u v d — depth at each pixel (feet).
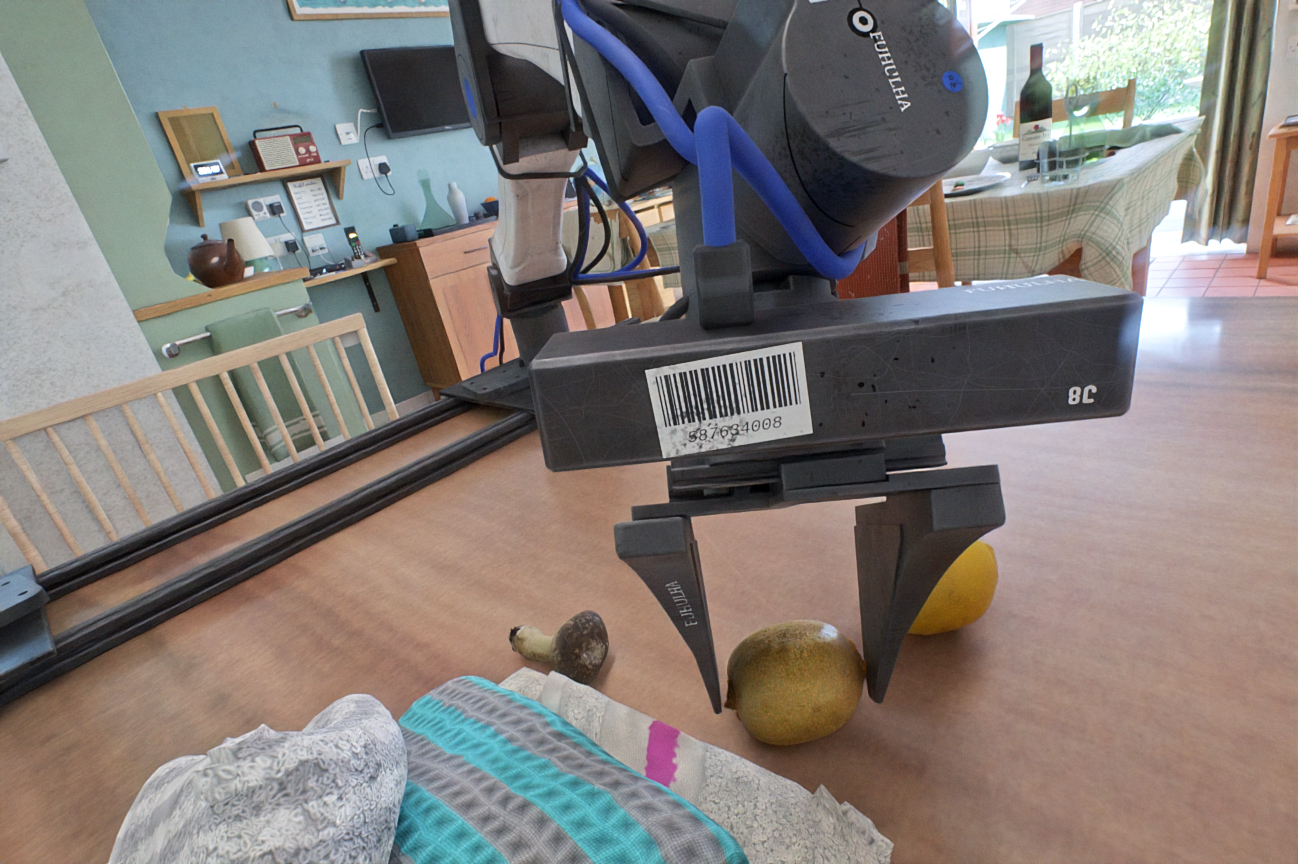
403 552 1.620
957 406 0.455
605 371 0.457
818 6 0.539
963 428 0.460
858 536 0.903
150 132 8.426
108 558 1.838
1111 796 0.748
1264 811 0.702
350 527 1.814
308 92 9.638
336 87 9.894
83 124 5.075
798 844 0.640
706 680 0.836
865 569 0.870
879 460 0.622
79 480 4.938
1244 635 0.909
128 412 5.053
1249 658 0.874
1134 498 1.233
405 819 0.647
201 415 5.866
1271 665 0.858
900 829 0.762
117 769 1.120
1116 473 1.317
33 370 4.859
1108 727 0.825
